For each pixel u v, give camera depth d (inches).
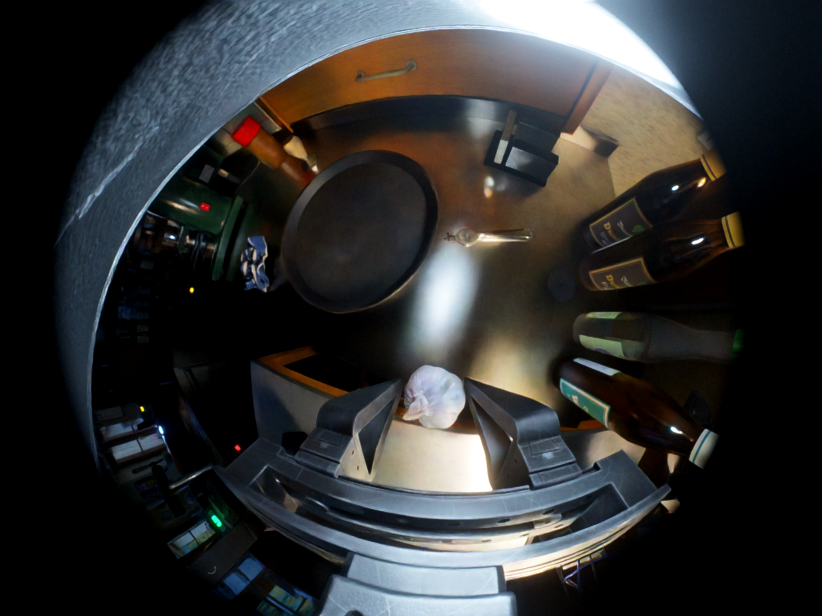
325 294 11.92
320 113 12.40
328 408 2.48
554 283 8.15
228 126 12.59
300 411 12.14
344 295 11.49
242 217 16.90
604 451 5.56
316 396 11.77
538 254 8.67
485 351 9.12
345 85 9.13
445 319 9.86
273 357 16.47
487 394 3.01
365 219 11.57
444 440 9.17
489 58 4.97
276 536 10.50
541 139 7.44
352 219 11.86
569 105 5.33
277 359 16.74
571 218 8.09
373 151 11.16
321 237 12.47
